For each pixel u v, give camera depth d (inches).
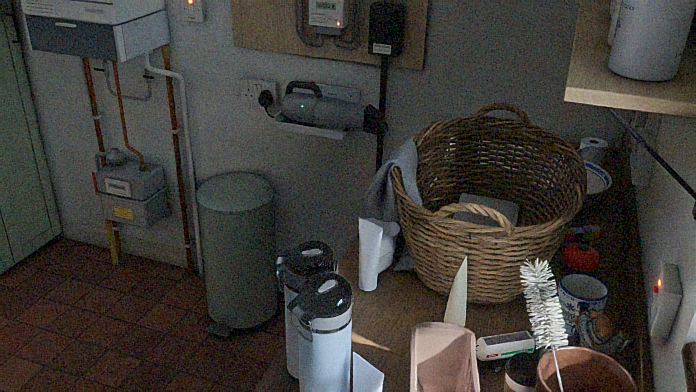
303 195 100.12
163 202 108.04
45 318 103.08
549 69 78.41
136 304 106.78
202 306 106.71
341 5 81.39
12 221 110.99
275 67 91.74
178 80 98.76
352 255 56.52
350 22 83.99
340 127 87.98
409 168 53.54
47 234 119.57
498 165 64.25
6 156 107.48
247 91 93.62
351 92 88.64
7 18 102.33
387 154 91.62
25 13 88.30
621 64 37.35
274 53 90.80
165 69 96.53
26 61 108.09
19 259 114.12
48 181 117.33
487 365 44.60
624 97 34.96
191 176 104.49
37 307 105.50
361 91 88.65
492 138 63.95
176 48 96.27
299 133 95.28
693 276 35.67
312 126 87.67
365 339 46.71
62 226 123.46
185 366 94.16
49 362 94.35
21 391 89.10
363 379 36.19
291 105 86.80
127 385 90.55
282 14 86.90
